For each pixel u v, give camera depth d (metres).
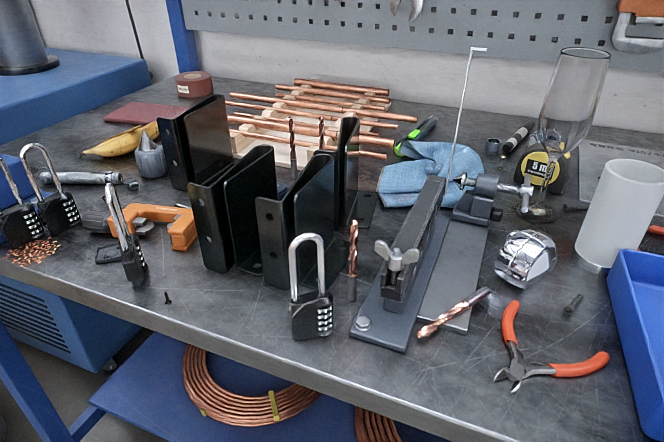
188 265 0.523
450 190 0.654
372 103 0.932
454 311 0.438
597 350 0.417
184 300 0.474
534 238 0.472
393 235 0.572
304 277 0.498
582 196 0.646
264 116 0.838
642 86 0.836
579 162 0.739
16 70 1.038
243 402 1.059
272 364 0.419
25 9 1.025
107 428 1.215
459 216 0.580
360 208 0.621
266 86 1.100
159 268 0.518
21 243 0.550
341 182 0.618
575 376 0.393
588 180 0.686
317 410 1.079
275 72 1.122
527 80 0.907
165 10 1.153
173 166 0.648
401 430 1.036
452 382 0.388
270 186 0.535
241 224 0.499
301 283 0.491
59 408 1.266
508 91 0.932
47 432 0.966
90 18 1.262
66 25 1.311
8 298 1.201
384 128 0.872
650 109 0.850
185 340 0.459
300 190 0.440
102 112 0.950
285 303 0.470
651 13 0.682
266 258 0.471
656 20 0.685
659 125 0.858
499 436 0.348
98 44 1.301
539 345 0.422
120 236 0.454
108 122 0.902
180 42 1.109
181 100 1.014
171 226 0.538
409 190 0.652
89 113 0.945
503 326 0.432
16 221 0.538
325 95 0.941
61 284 0.503
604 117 0.888
